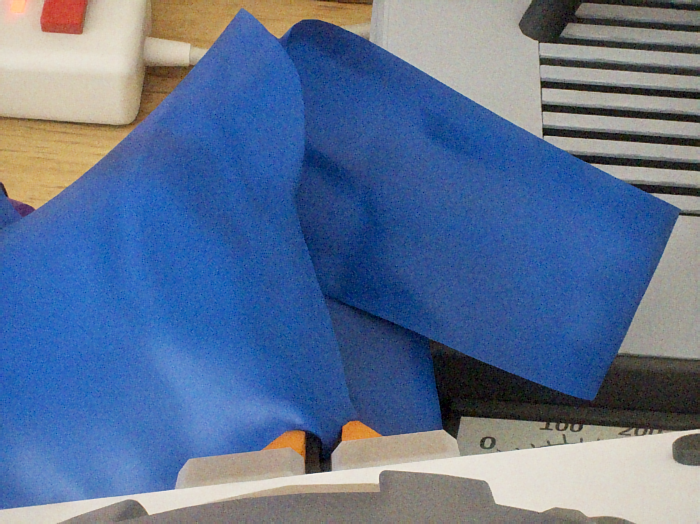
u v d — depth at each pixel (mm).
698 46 433
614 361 369
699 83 424
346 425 247
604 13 438
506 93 418
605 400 378
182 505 188
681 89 423
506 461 189
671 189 467
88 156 576
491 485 182
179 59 586
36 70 562
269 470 202
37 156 575
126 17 574
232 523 87
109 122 581
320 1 631
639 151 408
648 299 380
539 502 176
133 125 586
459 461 191
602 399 378
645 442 190
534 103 416
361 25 614
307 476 192
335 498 93
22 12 572
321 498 93
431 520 88
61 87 568
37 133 581
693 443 183
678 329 375
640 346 372
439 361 369
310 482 190
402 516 88
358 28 613
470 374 372
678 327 376
